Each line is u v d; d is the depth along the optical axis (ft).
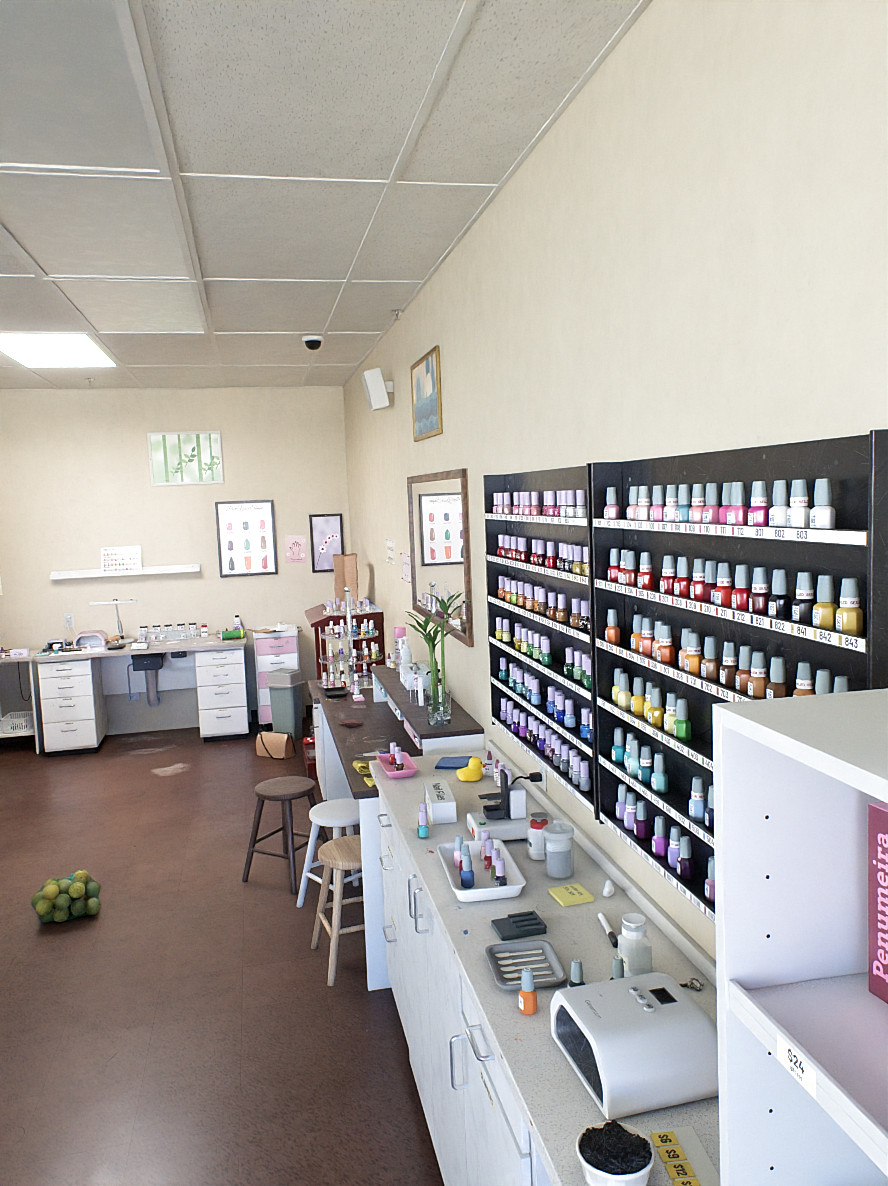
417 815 8.709
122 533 23.793
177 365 19.899
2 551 23.241
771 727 2.775
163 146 7.692
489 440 10.129
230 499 24.276
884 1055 2.787
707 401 5.323
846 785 3.171
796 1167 3.269
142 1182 8.243
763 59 4.601
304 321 15.463
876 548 3.630
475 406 10.652
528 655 8.630
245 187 8.830
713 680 5.159
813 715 2.899
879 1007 3.035
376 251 11.237
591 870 7.312
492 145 7.987
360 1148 8.527
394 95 6.936
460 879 7.212
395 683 14.063
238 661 22.853
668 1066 4.500
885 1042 2.850
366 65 6.443
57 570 23.551
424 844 7.984
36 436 23.154
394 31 5.996
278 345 17.744
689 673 5.234
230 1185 8.153
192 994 11.278
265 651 23.466
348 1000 10.988
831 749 2.529
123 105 6.945
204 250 10.960
